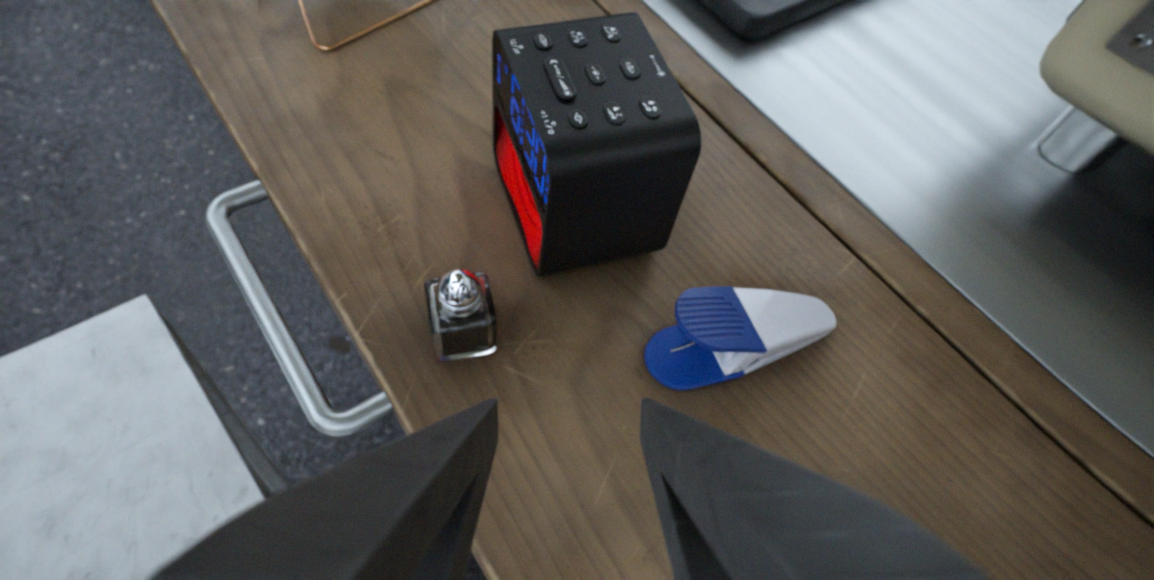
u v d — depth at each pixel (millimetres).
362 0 504
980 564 330
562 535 316
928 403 373
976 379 384
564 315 379
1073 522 346
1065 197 468
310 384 349
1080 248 444
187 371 533
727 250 415
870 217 441
